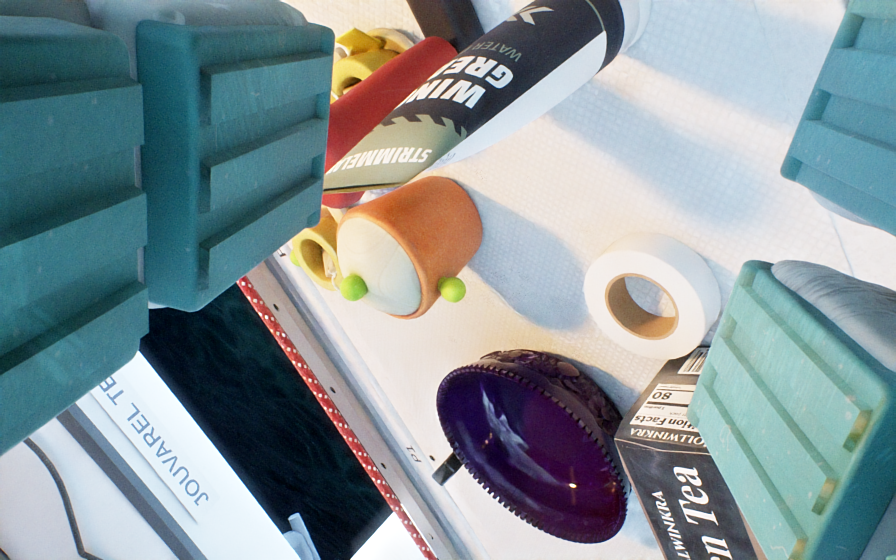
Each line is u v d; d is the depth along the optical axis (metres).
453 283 0.395
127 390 1.426
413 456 0.738
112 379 1.407
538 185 0.390
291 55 0.056
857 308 0.058
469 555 0.792
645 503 0.366
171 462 1.456
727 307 0.070
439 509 0.771
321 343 0.701
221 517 1.519
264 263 0.673
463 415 0.521
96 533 1.376
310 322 0.693
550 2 0.265
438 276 0.400
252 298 0.641
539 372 0.432
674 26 0.295
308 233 0.502
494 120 0.225
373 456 0.748
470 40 0.342
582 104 0.343
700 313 0.346
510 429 0.536
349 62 0.375
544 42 0.249
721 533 0.340
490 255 0.450
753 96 0.292
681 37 0.296
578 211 0.383
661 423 0.340
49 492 1.340
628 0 0.283
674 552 0.374
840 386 0.051
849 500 0.050
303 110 0.061
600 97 0.334
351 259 0.397
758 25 0.276
